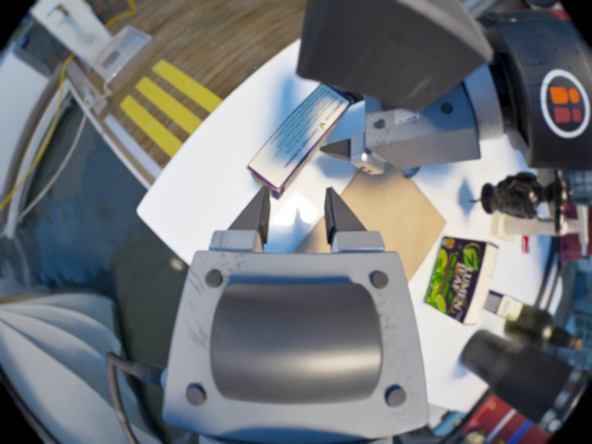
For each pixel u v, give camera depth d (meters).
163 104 0.739
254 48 0.782
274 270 0.069
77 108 1.001
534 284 0.265
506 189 0.145
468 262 0.169
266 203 0.110
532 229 0.167
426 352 0.225
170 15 0.721
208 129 0.194
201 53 0.756
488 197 0.177
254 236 0.090
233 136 0.197
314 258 0.072
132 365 0.055
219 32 0.762
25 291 0.242
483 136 0.080
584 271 1.182
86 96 0.564
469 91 0.065
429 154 0.107
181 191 0.192
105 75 0.656
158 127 0.739
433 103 0.082
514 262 0.247
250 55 0.781
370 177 0.207
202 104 0.760
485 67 0.053
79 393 0.258
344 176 0.209
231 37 0.768
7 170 0.485
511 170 0.244
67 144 1.111
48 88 0.559
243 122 0.198
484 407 0.218
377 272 0.066
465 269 0.171
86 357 0.423
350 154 0.137
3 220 0.523
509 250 0.244
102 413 0.318
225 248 0.085
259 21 0.781
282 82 0.202
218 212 0.196
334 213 0.104
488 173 0.235
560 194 0.084
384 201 0.208
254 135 0.199
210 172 0.195
